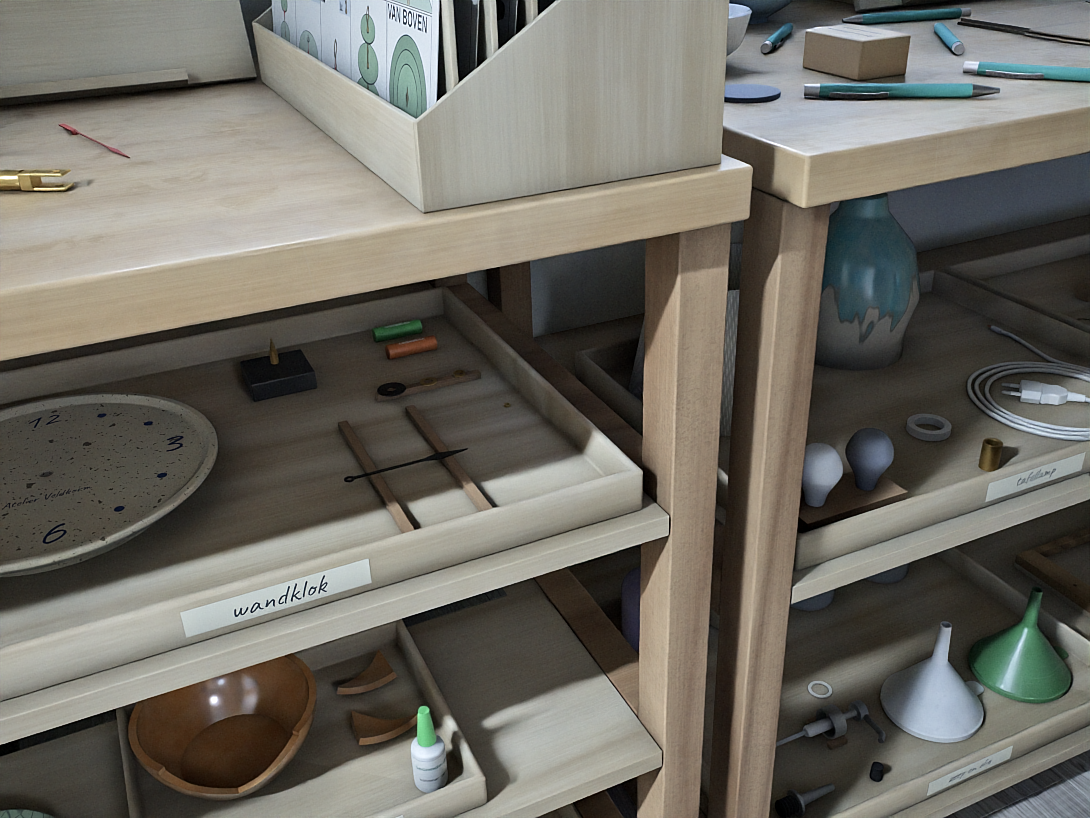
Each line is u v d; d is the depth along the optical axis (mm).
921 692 1208
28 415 868
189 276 522
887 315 1154
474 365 986
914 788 1111
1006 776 1158
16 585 706
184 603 640
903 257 1146
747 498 816
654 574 816
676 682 848
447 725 876
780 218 696
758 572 834
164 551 735
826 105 778
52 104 867
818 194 672
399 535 693
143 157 704
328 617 675
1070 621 1381
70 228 571
